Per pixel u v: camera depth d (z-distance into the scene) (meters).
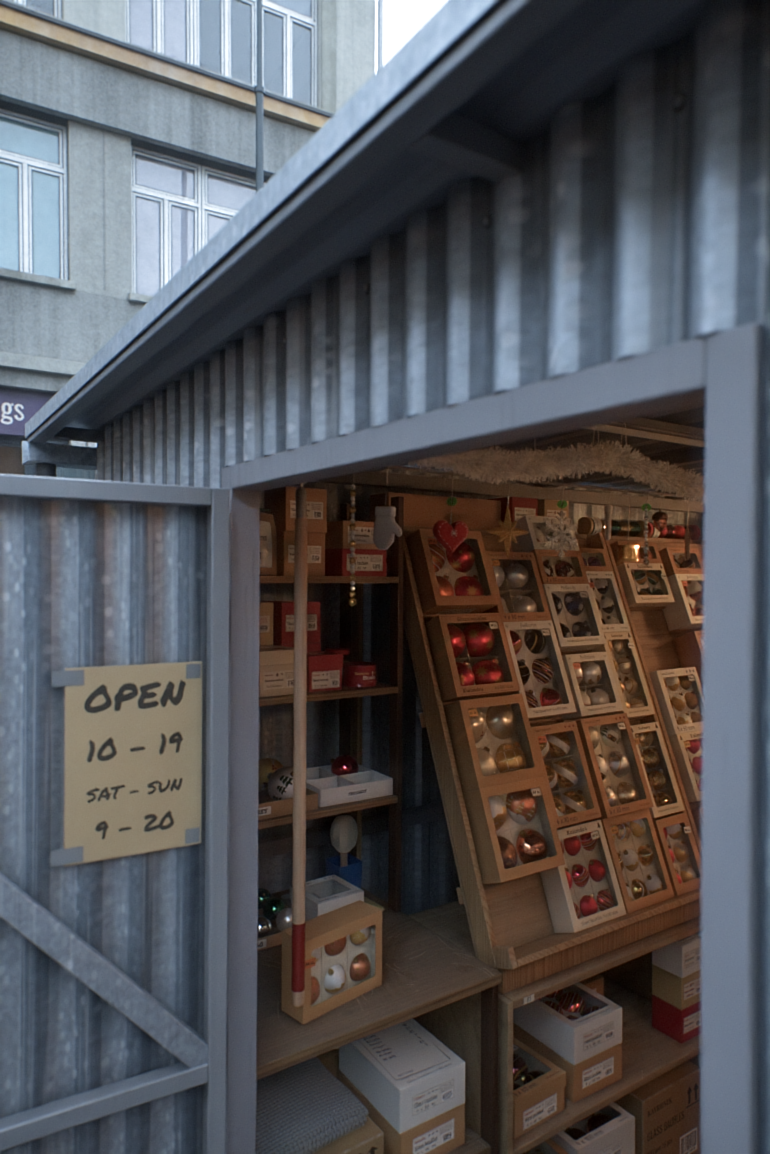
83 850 1.214
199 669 1.298
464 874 1.987
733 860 0.589
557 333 0.726
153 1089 1.246
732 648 0.588
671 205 0.646
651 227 0.653
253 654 1.376
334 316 1.084
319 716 2.438
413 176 0.865
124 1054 1.261
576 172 0.716
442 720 2.063
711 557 0.602
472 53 0.608
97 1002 1.235
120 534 1.249
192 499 1.262
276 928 2.055
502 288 0.787
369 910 1.780
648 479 1.767
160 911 1.290
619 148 0.672
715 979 0.602
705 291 0.602
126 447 1.837
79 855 1.210
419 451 0.924
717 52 0.597
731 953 0.591
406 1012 1.686
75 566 1.214
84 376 1.543
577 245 0.716
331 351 1.087
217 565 1.284
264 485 1.290
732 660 0.588
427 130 0.705
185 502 1.256
